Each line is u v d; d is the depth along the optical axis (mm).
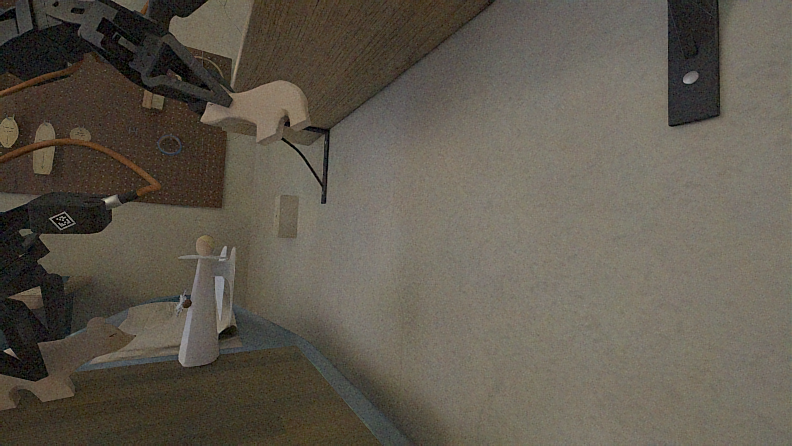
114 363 427
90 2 356
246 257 1749
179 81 333
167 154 1539
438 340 370
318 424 304
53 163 1375
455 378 343
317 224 774
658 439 193
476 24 349
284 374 410
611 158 225
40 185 1354
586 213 237
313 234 796
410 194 438
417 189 425
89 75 1440
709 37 181
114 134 1476
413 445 284
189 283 1619
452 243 360
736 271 170
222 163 1686
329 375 416
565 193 252
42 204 280
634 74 216
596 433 222
